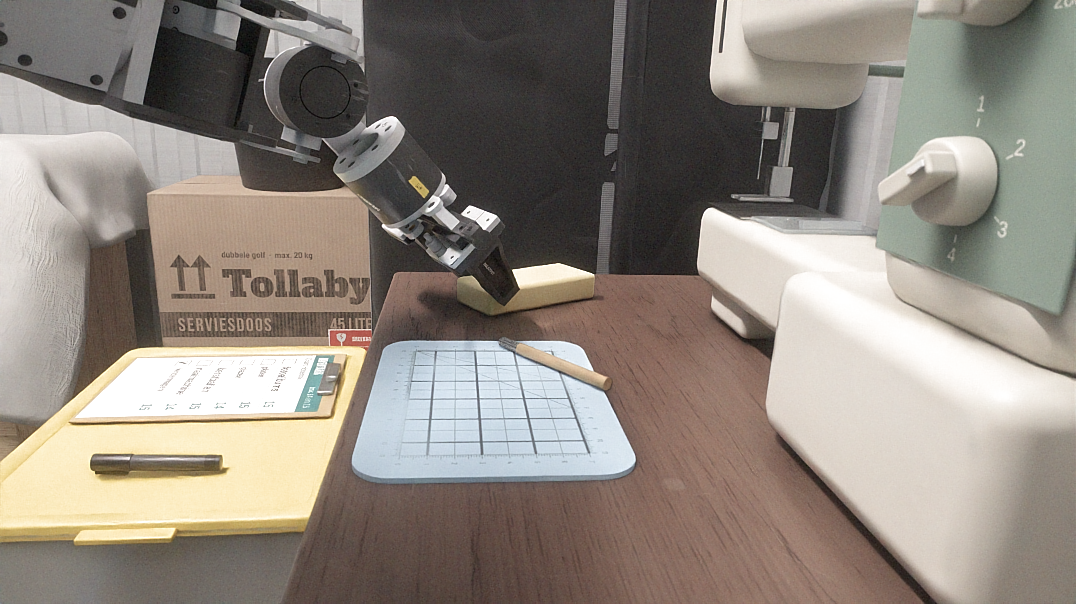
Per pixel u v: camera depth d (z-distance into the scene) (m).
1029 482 0.205
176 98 0.371
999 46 0.224
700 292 0.642
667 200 0.875
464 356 0.454
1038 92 0.208
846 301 0.295
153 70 0.368
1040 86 0.207
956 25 0.243
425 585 0.245
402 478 0.308
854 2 0.334
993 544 0.213
